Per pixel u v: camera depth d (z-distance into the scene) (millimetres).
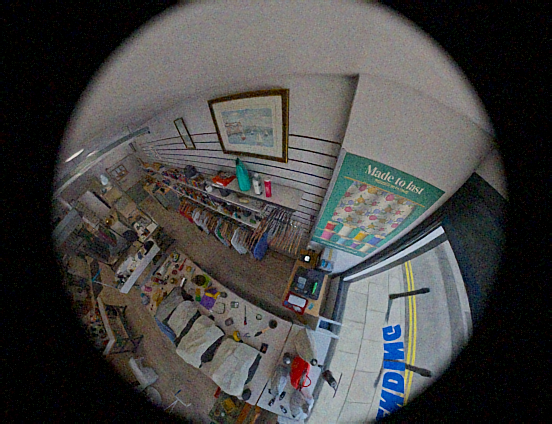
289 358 820
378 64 181
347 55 189
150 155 2094
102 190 3176
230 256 2545
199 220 2163
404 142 392
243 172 957
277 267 2404
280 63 319
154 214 3383
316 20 83
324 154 775
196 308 1142
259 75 488
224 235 1961
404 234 747
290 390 610
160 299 1127
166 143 1423
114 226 1989
